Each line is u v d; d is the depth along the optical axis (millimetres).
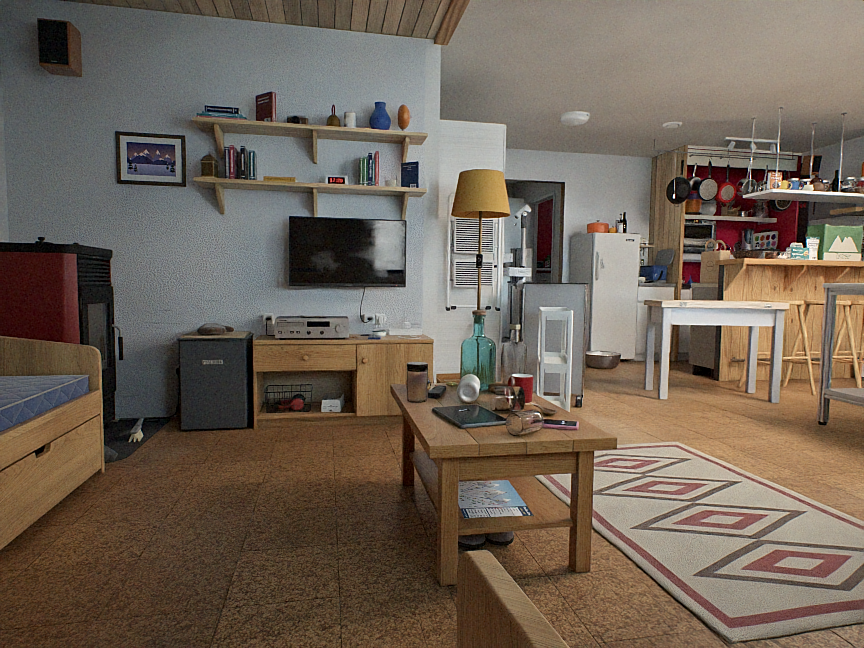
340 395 3459
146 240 3279
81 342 2679
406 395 2086
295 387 3468
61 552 1684
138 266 3281
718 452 2797
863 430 3276
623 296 6021
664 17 3200
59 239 3188
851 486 2338
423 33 3440
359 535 1821
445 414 1739
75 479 2125
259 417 3115
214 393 3062
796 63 3830
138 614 1376
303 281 3342
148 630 1313
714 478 2397
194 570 1588
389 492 2201
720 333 4929
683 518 1976
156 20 3202
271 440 2907
